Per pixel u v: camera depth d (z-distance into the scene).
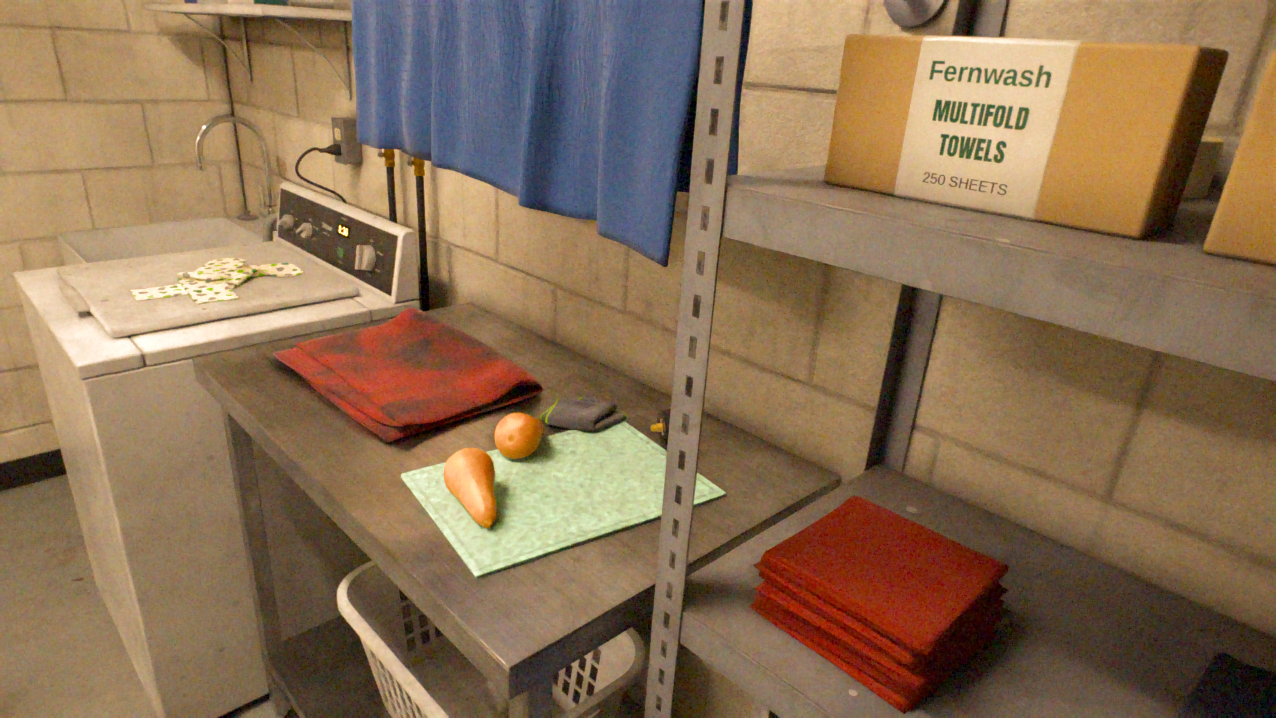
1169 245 0.486
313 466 1.096
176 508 1.533
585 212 0.994
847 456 1.134
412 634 1.672
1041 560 0.893
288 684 1.626
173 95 2.548
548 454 1.153
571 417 1.233
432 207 1.842
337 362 1.385
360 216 1.814
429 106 1.172
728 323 1.244
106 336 1.460
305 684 1.628
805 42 1.031
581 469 1.118
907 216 0.532
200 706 1.709
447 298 1.890
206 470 1.550
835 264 0.563
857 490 1.017
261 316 1.604
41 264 2.451
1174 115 0.464
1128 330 0.434
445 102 1.112
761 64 1.089
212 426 1.530
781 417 1.208
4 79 2.250
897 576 0.737
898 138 0.592
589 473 1.108
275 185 2.550
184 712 1.687
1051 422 0.910
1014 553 0.903
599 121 0.937
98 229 2.406
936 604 0.702
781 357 1.181
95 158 2.458
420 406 1.238
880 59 0.588
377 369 1.369
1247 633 0.793
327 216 1.927
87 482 1.676
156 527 1.519
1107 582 0.860
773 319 1.176
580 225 1.458
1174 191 0.511
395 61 1.217
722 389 1.287
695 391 0.695
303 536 1.749
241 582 1.681
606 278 1.438
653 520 1.014
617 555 0.941
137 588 1.531
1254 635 0.790
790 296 1.143
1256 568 0.794
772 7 1.056
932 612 0.691
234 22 2.484
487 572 0.893
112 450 1.420
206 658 1.682
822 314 1.114
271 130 2.468
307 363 1.387
